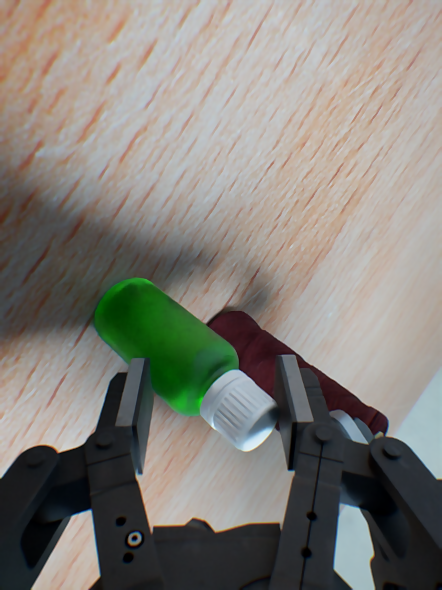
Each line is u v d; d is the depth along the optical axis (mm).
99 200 168
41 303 173
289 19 188
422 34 263
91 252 177
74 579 297
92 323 196
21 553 112
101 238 177
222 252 234
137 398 148
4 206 145
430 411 1207
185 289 228
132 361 165
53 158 148
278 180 237
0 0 118
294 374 158
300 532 100
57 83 138
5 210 146
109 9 137
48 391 198
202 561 101
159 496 322
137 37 148
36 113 138
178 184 191
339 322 397
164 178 184
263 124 208
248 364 234
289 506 106
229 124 194
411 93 288
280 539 99
